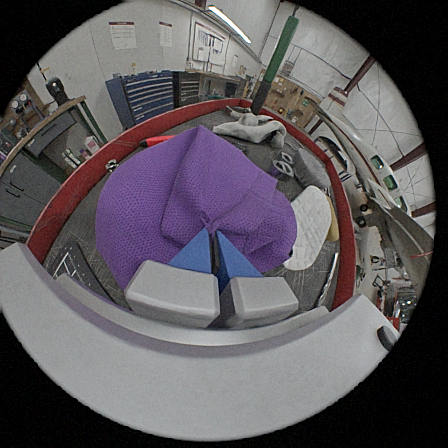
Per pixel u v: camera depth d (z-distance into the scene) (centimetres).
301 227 7.6
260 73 288.8
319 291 8.5
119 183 5.9
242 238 6.7
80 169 6.7
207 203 7.5
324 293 7.9
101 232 5.4
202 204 7.4
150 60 64.5
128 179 6.2
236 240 6.8
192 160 7.1
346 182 287.8
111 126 109.4
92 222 7.9
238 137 15.8
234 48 112.1
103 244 5.4
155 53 57.5
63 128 32.6
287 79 246.6
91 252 6.9
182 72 92.7
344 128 157.9
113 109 91.6
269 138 18.2
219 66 155.3
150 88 82.7
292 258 6.5
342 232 12.7
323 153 23.4
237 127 14.6
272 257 6.5
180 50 72.3
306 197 9.2
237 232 6.5
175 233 6.8
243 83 228.0
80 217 7.7
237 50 122.2
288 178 13.3
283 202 8.2
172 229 6.8
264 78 12.6
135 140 11.4
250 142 17.0
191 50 81.2
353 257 8.5
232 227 6.2
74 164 69.7
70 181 6.1
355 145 143.0
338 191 17.0
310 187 10.2
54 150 50.0
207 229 6.3
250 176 9.9
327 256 10.8
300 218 7.9
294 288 8.5
